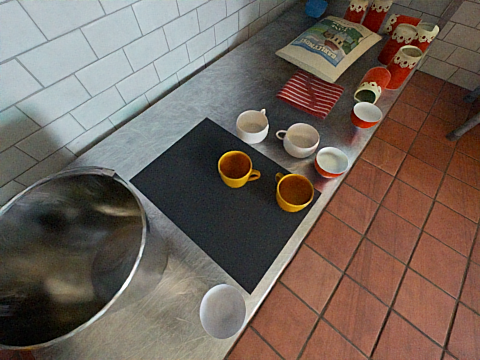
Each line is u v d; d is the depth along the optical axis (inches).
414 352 22.46
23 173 22.49
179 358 16.04
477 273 26.17
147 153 25.16
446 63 41.80
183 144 25.66
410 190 31.66
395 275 26.04
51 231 15.24
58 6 17.44
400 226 29.00
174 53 28.51
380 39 33.43
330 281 25.72
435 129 37.44
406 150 35.23
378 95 26.74
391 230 28.73
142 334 16.75
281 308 24.37
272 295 24.99
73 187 14.53
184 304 17.74
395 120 38.51
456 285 25.52
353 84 31.20
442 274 26.10
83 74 21.57
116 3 20.37
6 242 12.80
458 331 23.34
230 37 35.15
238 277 18.62
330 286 25.46
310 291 25.20
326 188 22.97
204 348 16.33
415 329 23.42
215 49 34.00
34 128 20.93
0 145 19.60
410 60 26.87
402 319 23.86
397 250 27.48
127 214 18.69
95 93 23.51
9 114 18.86
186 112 28.40
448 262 26.77
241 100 29.53
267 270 18.90
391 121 38.31
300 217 21.27
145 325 17.03
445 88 42.60
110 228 19.46
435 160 34.23
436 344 22.85
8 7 15.45
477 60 38.80
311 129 24.64
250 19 36.41
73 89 21.65
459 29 37.63
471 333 23.26
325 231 28.66
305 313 24.15
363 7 34.29
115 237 19.85
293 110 28.62
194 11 27.32
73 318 13.47
